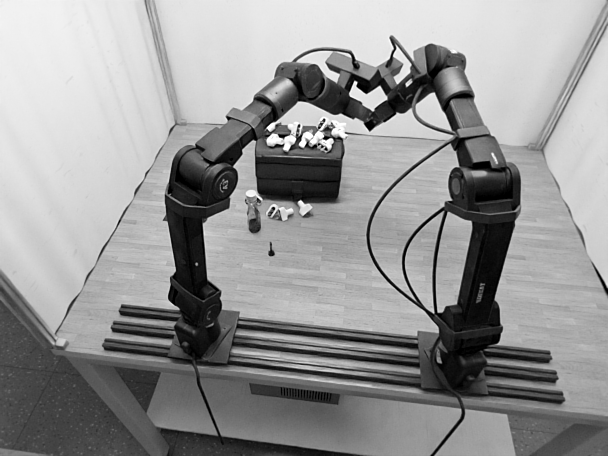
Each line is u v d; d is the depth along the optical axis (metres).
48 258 0.914
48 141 0.882
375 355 0.897
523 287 1.042
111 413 1.710
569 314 0.989
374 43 1.259
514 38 1.197
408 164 1.375
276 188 1.209
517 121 1.380
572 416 0.853
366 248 1.129
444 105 0.736
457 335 0.752
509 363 0.906
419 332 0.928
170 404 1.500
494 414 1.475
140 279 1.060
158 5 1.252
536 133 1.407
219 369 0.900
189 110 1.504
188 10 1.257
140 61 1.237
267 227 1.182
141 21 1.230
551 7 1.134
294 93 0.727
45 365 1.851
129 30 1.164
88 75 0.991
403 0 1.163
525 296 1.023
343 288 1.040
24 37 0.784
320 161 1.148
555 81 1.274
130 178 1.254
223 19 1.264
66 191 0.954
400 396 0.909
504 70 1.265
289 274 1.070
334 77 1.351
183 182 0.699
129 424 1.302
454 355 0.805
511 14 1.156
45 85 0.851
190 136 1.484
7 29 0.746
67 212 0.957
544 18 1.155
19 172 0.807
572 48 1.201
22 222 0.830
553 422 1.684
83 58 0.968
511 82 1.292
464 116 0.704
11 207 0.798
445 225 1.187
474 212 0.655
